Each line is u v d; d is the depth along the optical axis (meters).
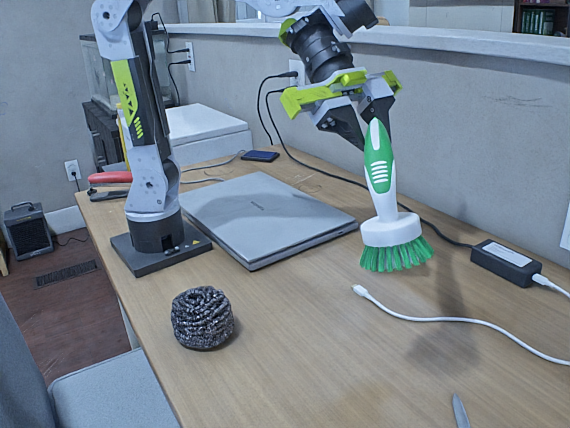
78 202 1.021
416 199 0.924
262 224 0.810
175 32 1.845
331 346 0.551
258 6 0.578
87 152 2.481
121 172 1.021
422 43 0.775
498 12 3.360
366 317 0.597
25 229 2.231
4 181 2.294
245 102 1.491
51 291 1.999
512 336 0.534
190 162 1.316
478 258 0.685
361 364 0.520
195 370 0.526
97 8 0.608
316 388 0.491
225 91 1.607
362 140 0.556
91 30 2.278
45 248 2.316
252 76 1.401
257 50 1.330
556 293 0.609
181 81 1.992
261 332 0.583
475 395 0.463
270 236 0.767
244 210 0.868
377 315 0.600
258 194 0.934
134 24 0.647
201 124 1.383
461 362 0.509
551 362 0.493
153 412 0.807
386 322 0.585
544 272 0.658
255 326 0.595
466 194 0.807
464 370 0.497
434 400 0.462
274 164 1.172
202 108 1.597
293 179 1.068
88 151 2.483
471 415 0.439
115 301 1.910
